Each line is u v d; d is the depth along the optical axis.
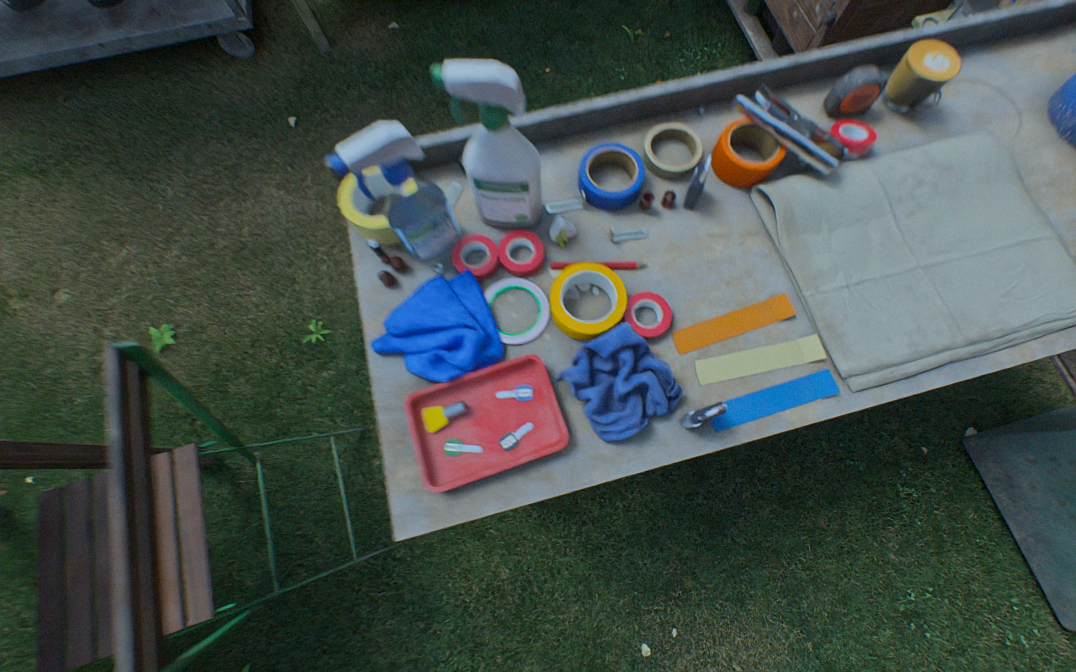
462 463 0.562
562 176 0.696
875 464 1.319
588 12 1.871
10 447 0.841
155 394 1.401
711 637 1.196
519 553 1.255
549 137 0.708
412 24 1.869
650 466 0.563
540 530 1.267
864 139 0.672
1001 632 1.183
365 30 1.861
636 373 0.583
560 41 1.846
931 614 1.207
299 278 1.530
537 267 0.639
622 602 1.215
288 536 1.277
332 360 1.427
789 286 0.636
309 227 1.580
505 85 0.436
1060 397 1.376
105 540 0.847
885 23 1.282
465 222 0.672
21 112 1.746
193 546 0.843
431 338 0.590
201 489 0.878
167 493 0.872
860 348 0.599
